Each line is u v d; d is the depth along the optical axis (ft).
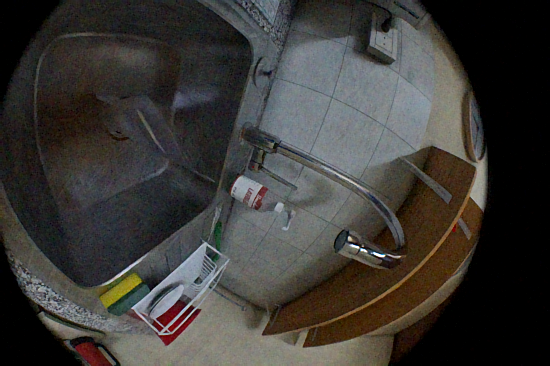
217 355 1.271
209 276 1.150
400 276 0.445
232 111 0.896
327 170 0.851
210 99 0.926
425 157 0.602
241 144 1.095
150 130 0.354
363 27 0.526
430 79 0.321
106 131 0.668
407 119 0.627
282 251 1.601
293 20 0.793
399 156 0.749
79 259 0.383
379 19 0.341
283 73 1.034
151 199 1.003
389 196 0.871
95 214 0.676
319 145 1.094
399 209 0.835
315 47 0.826
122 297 0.434
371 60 0.636
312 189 1.230
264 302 2.215
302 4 0.673
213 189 1.173
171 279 0.937
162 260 0.873
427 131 0.534
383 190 0.895
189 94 0.977
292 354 1.331
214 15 0.375
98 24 0.219
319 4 0.604
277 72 1.053
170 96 0.989
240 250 1.942
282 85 1.076
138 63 0.628
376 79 0.679
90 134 0.576
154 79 0.794
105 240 0.594
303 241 1.426
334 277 1.322
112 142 0.742
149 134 0.366
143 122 0.326
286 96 1.094
